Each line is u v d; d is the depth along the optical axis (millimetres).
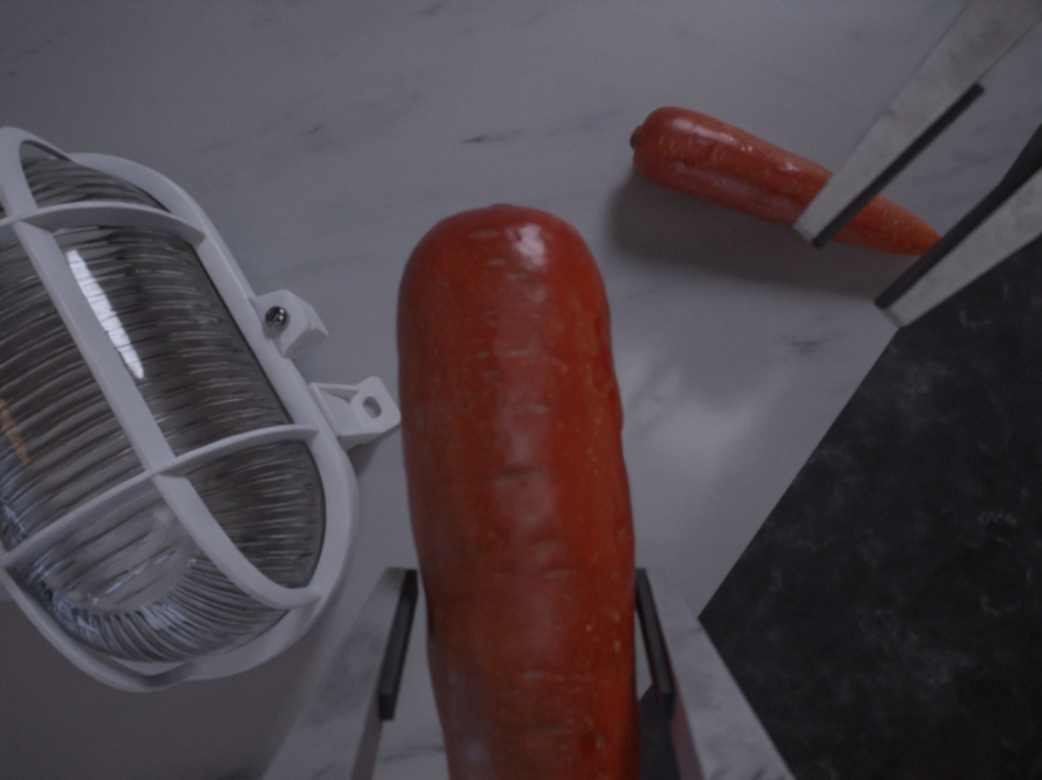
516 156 425
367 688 114
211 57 438
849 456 405
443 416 129
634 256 418
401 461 415
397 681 123
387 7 436
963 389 405
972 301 408
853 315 410
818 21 424
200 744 408
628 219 420
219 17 440
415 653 407
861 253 412
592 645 125
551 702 122
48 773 411
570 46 429
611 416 135
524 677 122
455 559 128
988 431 403
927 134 122
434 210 425
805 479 405
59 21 444
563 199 422
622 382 413
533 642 123
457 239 135
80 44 443
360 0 437
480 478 126
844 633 398
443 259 135
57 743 412
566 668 123
